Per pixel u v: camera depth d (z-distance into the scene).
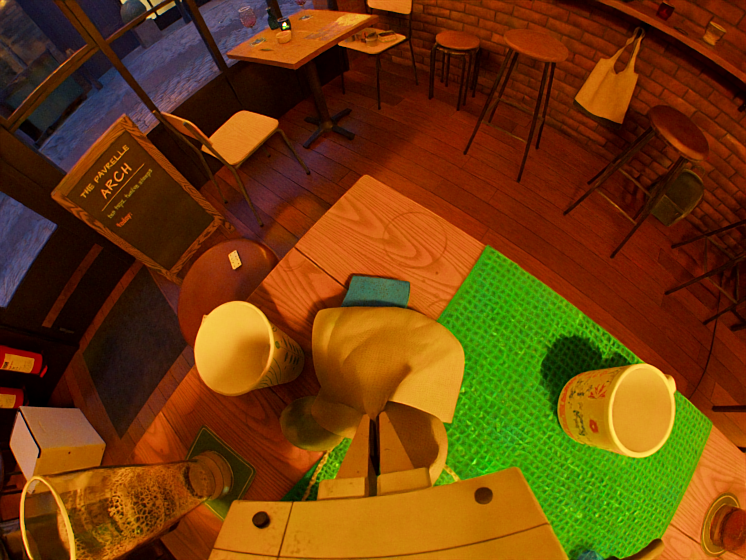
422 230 0.355
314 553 0.061
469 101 1.851
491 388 0.279
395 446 0.119
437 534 0.063
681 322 1.144
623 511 0.205
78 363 1.406
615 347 0.274
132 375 1.339
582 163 1.574
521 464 0.246
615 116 1.251
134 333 1.437
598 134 1.479
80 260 1.255
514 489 0.071
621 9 0.687
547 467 0.241
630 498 0.209
